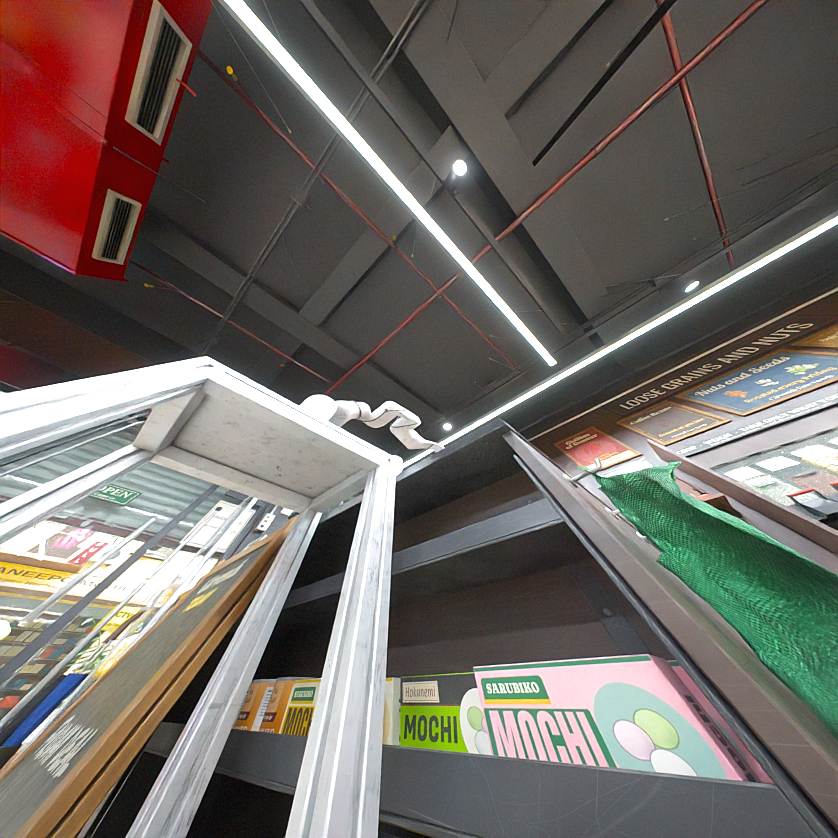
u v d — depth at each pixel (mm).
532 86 1594
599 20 1497
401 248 2248
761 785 96
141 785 373
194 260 2145
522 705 167
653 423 2090
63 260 1733
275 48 1004
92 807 232
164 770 239
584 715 147
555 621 261
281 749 239
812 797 92
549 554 267
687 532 232
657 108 1719
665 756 122
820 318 1820
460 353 2925
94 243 1725
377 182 1962
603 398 2668
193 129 1779
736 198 2027
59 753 329
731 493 1404
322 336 2592
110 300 2535
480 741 201
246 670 305
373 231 2042
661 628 145
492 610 309
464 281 2424
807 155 1868
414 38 1429
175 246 2079
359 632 209
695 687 156
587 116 1742
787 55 1579
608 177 1945
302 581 679
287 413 382
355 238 2199
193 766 239
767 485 1212
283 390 3268
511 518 256
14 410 176
